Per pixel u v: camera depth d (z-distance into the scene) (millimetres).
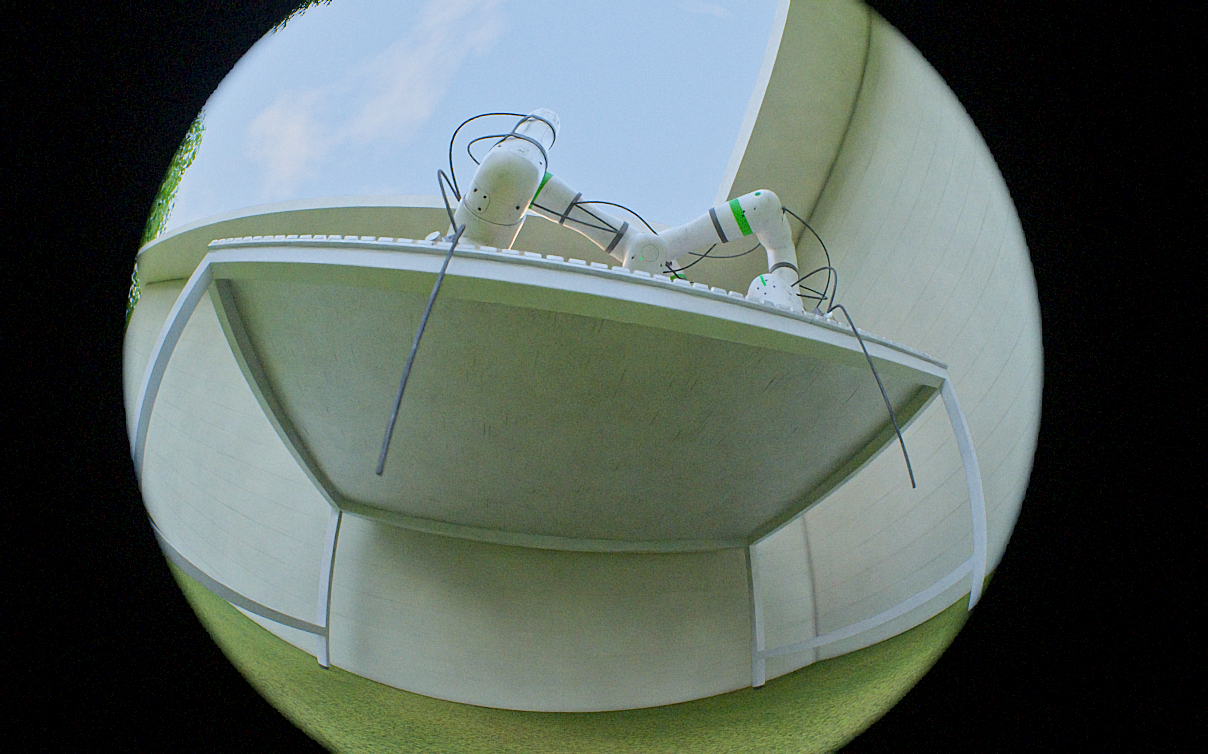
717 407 893
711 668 1393
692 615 1581
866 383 838
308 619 1164
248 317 660
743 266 2534
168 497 1067
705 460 1082
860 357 698
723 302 660
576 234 2390
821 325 698
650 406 886
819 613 1555
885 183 1430
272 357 762
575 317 695
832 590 1532
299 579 1283
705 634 1517
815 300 2159
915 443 1248
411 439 1005
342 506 1406
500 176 659
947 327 1095
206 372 1767
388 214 2208
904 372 737
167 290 2049
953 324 1053
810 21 1115
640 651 1441
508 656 1343
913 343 1330
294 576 1281
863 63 1215
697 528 1538
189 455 1367
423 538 1617
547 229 2361
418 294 650
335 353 756
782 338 663
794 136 1788
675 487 1210
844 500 1673
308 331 704
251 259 505
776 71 1484
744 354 762
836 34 1117
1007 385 666
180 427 1433
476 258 601
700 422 937
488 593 1522
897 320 1448
